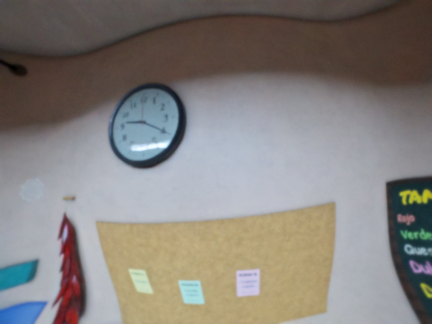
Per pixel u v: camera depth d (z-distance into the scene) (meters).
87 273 0.609
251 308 0.571
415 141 0.616
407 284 0.549
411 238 0.573
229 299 0.578
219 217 0.620
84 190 0.644
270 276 0.583
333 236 0.587
